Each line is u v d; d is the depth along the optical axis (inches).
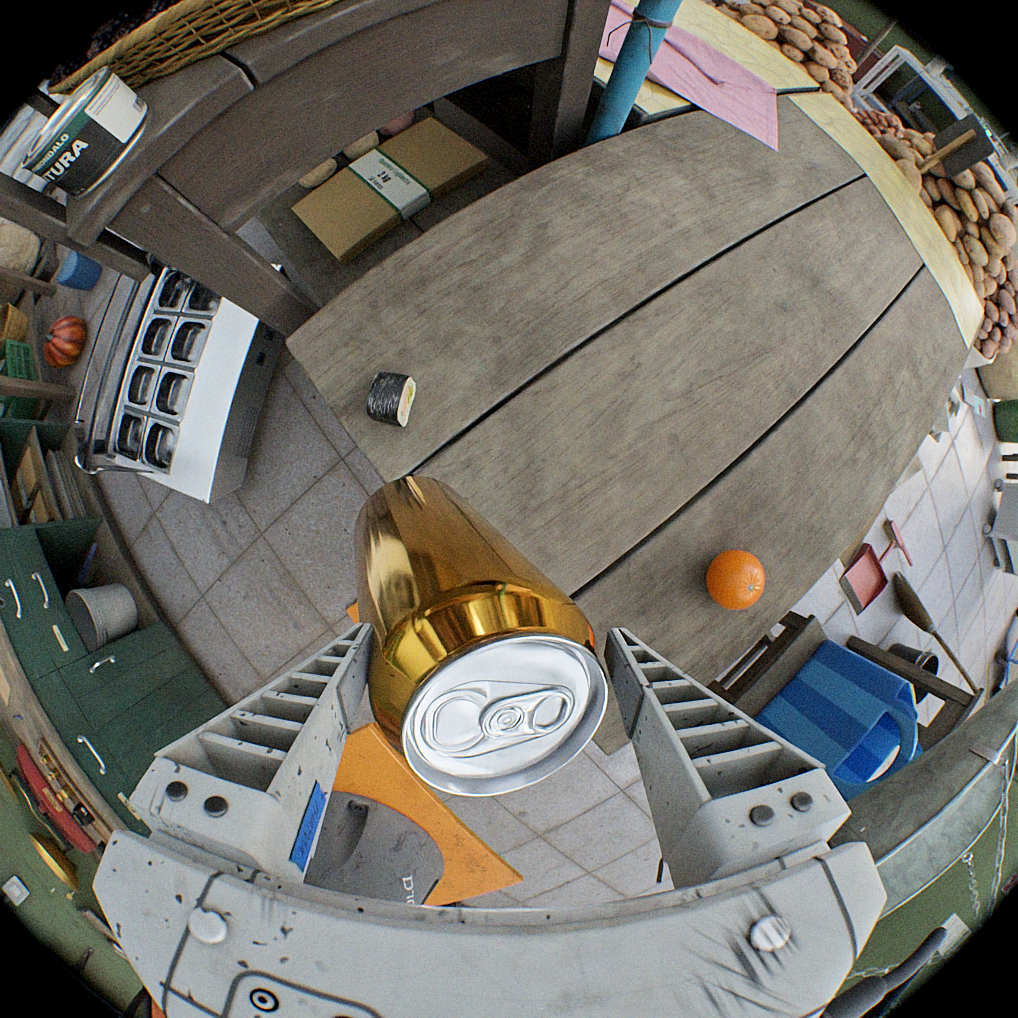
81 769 22.17
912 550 53.79
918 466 36.15
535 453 16.23
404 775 16.98
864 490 16.36
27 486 36.92
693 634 16.83
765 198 15.16
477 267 15.63
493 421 16.14
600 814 56.87
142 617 49.85
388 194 23.08
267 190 11.07
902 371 15.83
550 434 16.18
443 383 16.02
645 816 57.05
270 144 9.06
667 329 15.84
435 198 24.33
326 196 23.04
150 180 6.48
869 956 28.55
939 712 29.10
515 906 59.05
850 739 21.46
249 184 10.16
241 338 43.18
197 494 44.64
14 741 21.43
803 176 14.91
